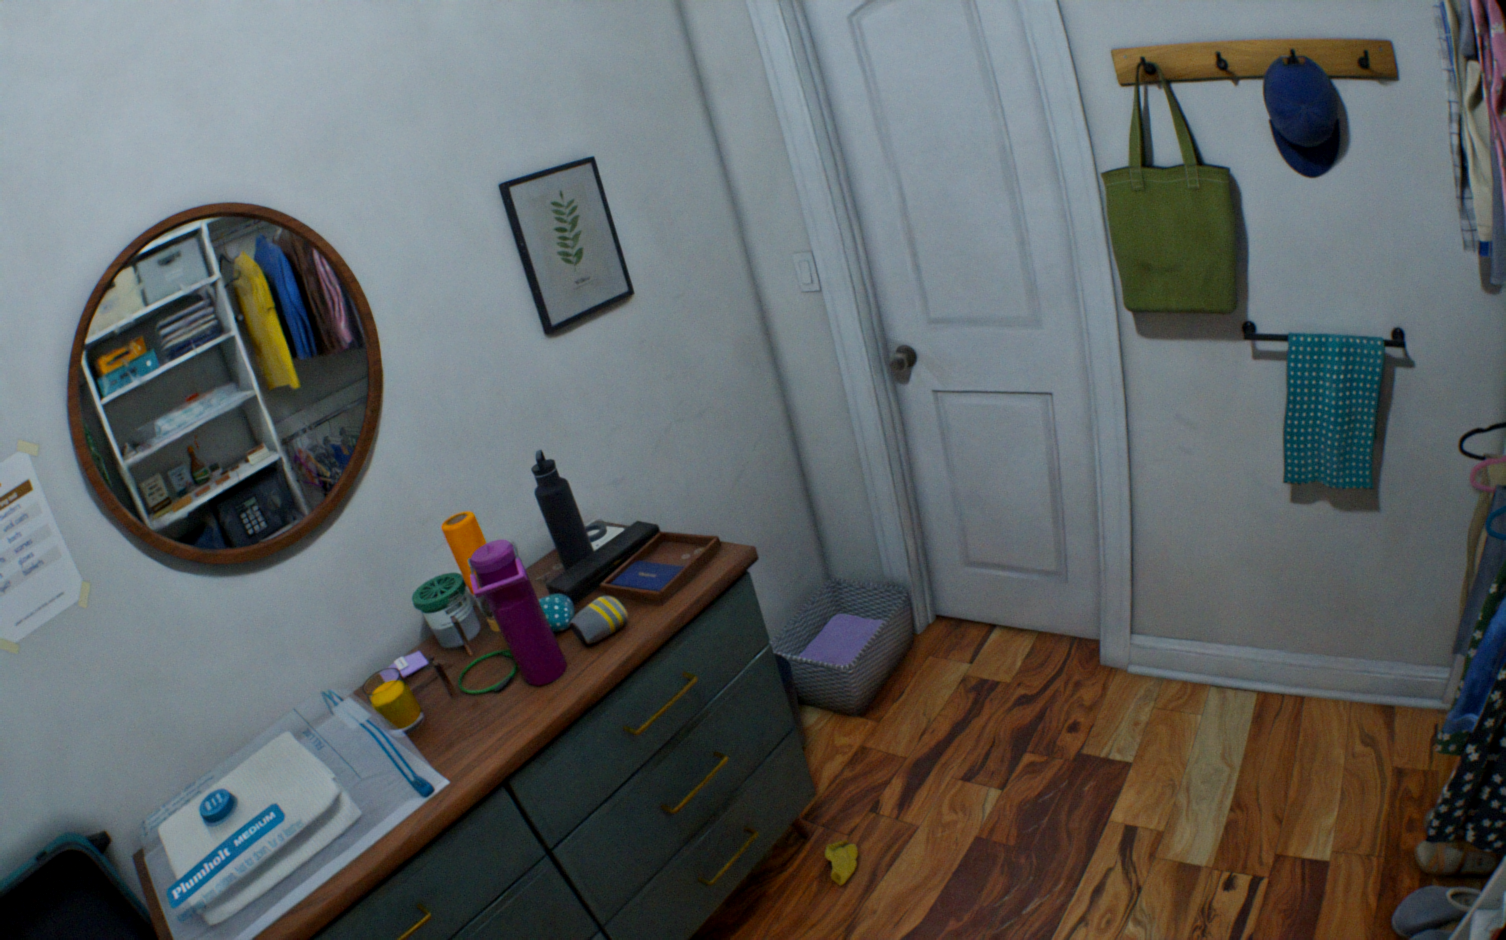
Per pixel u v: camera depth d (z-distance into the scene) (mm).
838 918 1596
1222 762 1621
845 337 2165
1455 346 1128
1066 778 1779
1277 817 1396
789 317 2268
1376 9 932
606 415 1892
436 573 1556
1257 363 1487
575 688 1236
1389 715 1473
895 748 2073
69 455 943
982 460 2191
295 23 1162
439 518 1557
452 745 1156
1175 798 1586
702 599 1421
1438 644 1374
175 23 963
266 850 883
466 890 1048
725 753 1511
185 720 1116
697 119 2049
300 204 1253
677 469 2089
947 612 2532
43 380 891
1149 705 1900
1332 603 1568
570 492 1563
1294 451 1441
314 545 1339
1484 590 1040
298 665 1311
